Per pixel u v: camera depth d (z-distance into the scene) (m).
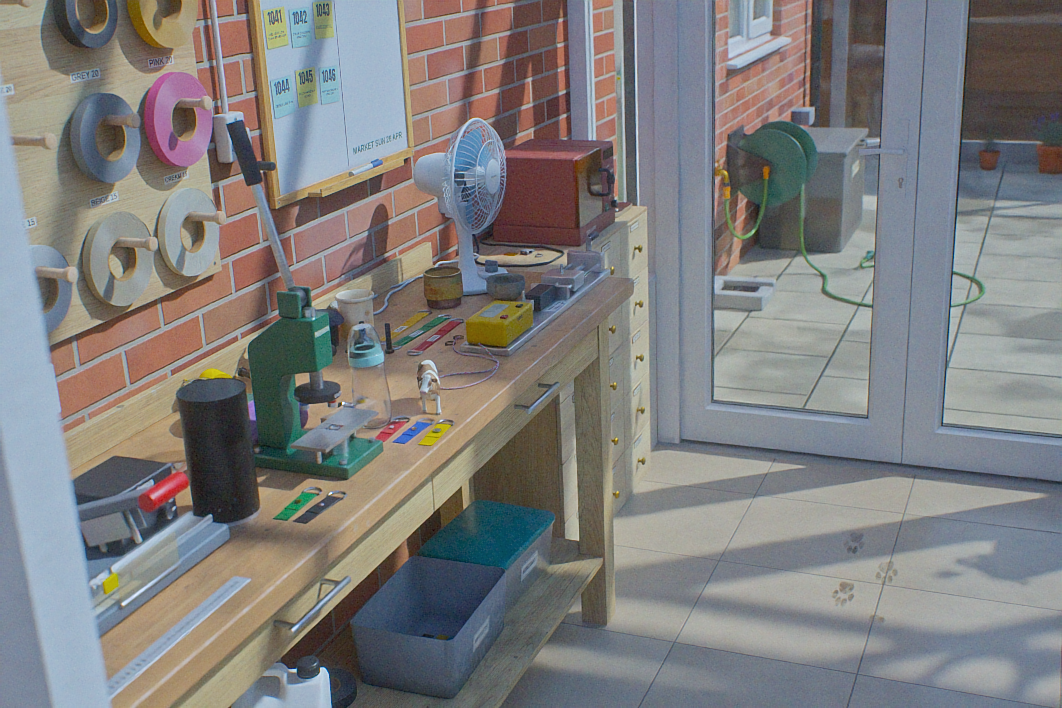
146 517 1.780
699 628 3.251
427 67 3.202
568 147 3.564
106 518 1.638
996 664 3.039
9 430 0.888
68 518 0.952
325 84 2.749
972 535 3.661
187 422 1.839
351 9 2.824
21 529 0.906
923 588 3.391
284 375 2.049
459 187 3.053
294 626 1.796
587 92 4.115
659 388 4.335
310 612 1.832
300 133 2.678
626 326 3.816
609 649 3.176
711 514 3.861
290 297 2.000
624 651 3.165
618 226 3.673
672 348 4.270
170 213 2.263
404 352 2.615
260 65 2.515
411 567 2.943
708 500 3.954
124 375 2.242
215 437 1.837
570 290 2.927
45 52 1.981
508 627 2.915
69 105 2.039
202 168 2.371
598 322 2.856
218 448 1.843
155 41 2.170
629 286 3.044
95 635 0.992
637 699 2.969
